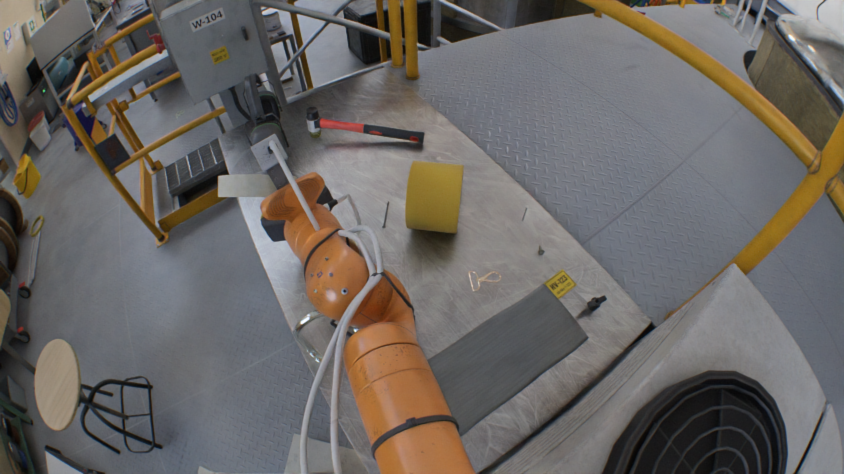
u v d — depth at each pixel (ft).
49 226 5.948
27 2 5.934
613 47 4.930
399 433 0.754
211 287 5.174
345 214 2.661
